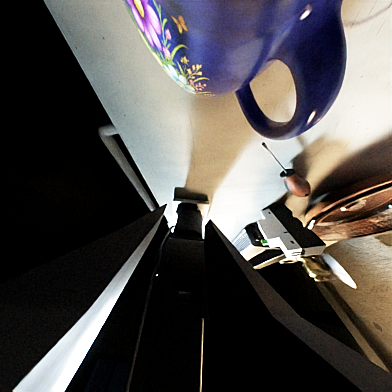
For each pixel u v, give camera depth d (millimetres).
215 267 57
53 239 2539
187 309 90
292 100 103
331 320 429
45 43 560
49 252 2600
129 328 1528
